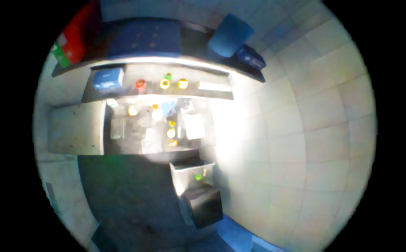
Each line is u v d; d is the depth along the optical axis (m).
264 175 0.693
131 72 0.554
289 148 0.518
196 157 1.860
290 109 0.504
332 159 0.233
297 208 0.358
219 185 1.344
